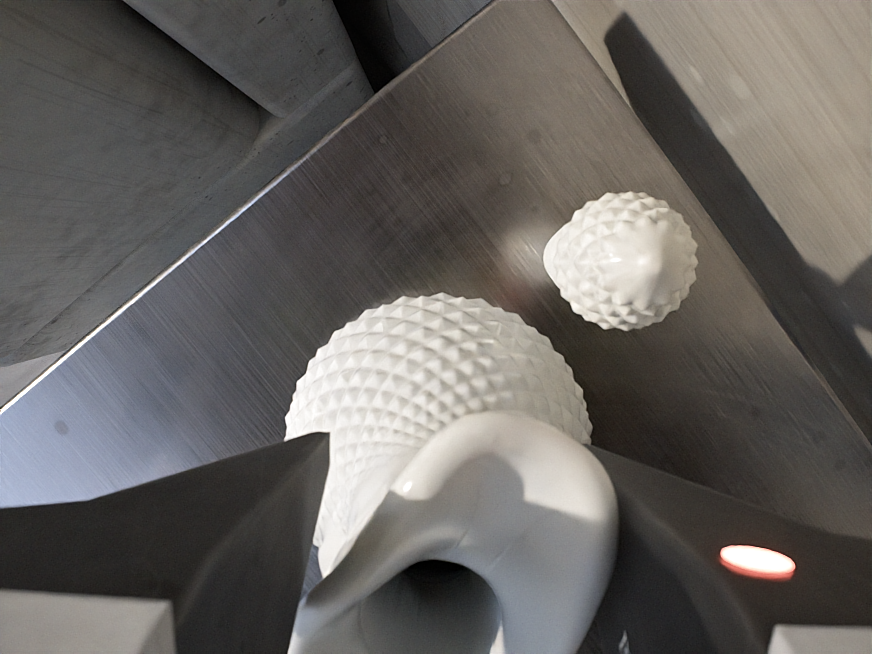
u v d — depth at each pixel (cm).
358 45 98.4
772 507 19.7
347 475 13.5
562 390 15.9
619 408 19.3
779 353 19.1
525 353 15.9
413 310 16.6
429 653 10.4
